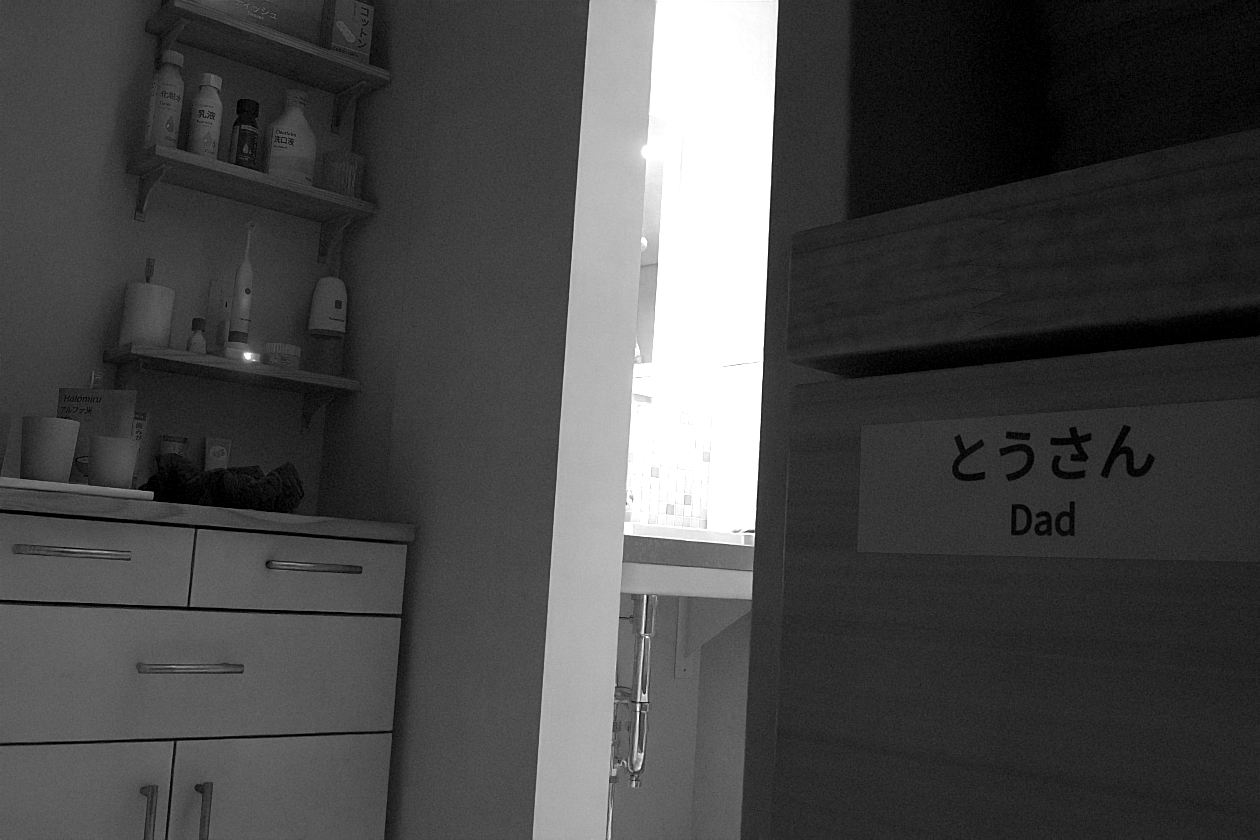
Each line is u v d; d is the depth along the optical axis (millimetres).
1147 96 236
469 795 1583
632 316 1633
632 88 1658
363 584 1687
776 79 261
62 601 1419
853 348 213
